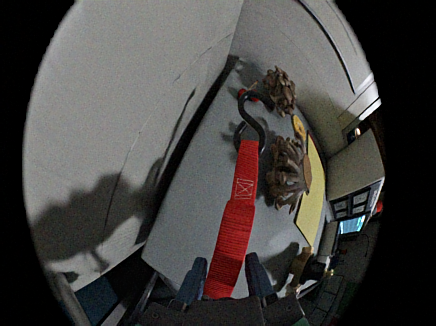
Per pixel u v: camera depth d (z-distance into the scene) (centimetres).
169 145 18.9
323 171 25.1
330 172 23.8
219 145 21.1
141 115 8.7
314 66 11.6
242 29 21.6
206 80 20.9
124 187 9.9
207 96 28.0
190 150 20.2
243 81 26.1
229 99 23.8
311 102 22.8
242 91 21.8
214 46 14.6
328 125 19.5
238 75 26.4
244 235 7.4
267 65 27.9
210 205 18.7
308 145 25.0
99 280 26.1
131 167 10.2
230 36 17.6
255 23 16.8
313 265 8.4
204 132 21.2
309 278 7.3
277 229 19.0
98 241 5.6
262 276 5.1
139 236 19.3
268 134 23.3
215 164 20.2
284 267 16.9
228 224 8.0
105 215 7.0
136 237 17.6
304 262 12.5
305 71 16.8
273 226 19.1
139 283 69.5
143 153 11.8
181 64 10.3
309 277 7.5
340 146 15.5
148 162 13.8
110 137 5.8
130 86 5.7
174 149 22.4
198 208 18.4
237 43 27.7
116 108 5.3
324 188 24.5
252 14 14.2
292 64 19.7
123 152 8.1
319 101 18.6
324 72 8.6
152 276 54.2
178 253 16.3
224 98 23.6
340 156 15.8
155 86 8.5
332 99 11.1
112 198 8.0
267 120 24.2
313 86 17.5
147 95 8.1
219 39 14.3
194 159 20.0
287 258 17.5
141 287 68.2
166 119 13.8
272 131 23.7
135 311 16.6
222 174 20.0
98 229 5.8
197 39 9.5
